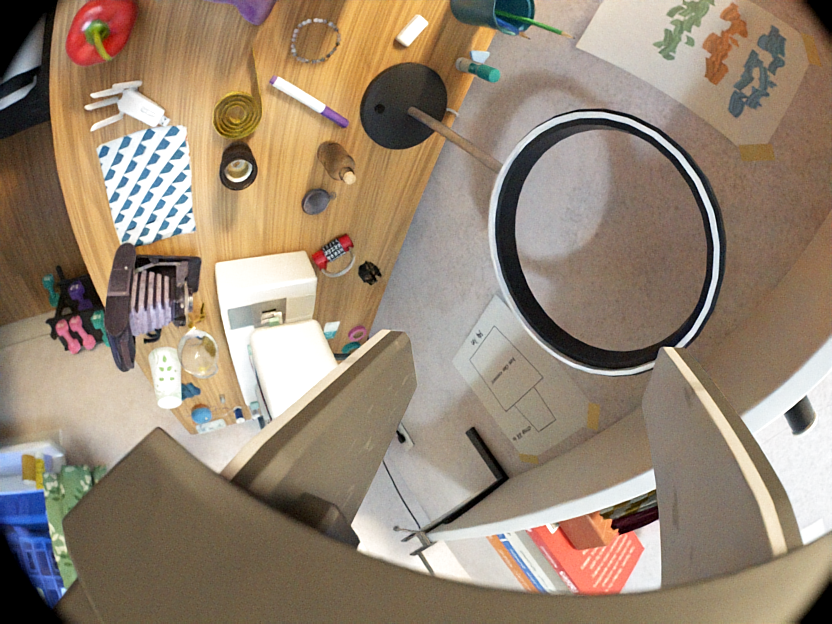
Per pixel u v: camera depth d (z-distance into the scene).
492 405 0.561
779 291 0.160
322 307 0.674
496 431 0.565
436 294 0.638
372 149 0.442
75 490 0.334
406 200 0.570
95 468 0.446
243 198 0.378
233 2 0.147
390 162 0.481
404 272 0.717
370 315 0.810
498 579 0.639
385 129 0.408
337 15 0.245
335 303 0.690
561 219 0.389
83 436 0.500
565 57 0.306
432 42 0.334
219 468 0.729
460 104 0.451
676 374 0.051
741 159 0.180
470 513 0.443
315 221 0.490
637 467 0.179
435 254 0.617
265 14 0.173
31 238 0.408
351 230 0.553
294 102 0.315
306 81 0.300
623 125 0.168
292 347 0.385
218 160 0.311
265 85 0.274
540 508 0.255
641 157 0.278
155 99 0.195
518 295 0.331
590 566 0.267
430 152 0.507
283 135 0.343
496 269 0.333
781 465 0.157
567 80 0.319
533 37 0.329
